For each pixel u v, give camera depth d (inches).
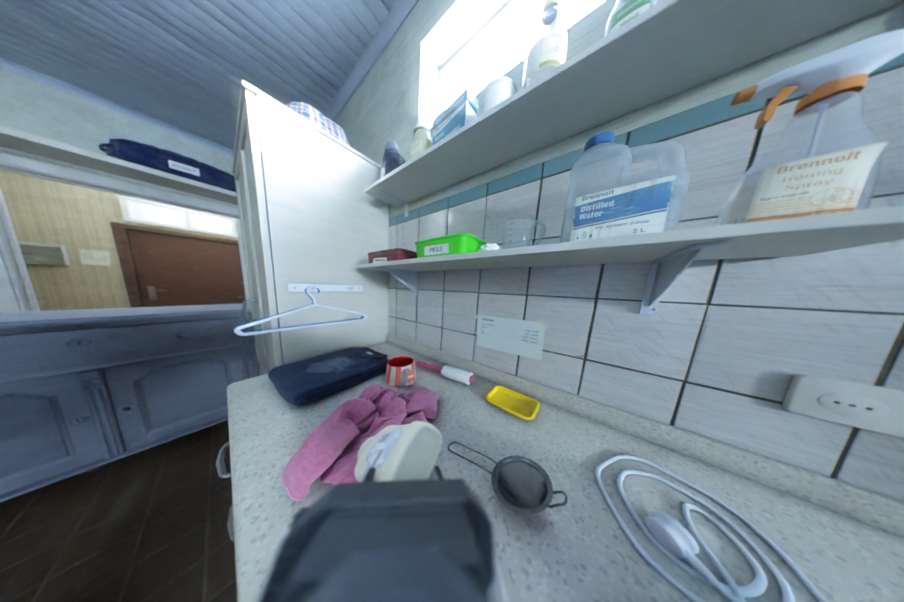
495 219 21.28
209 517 27.95
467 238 17.07
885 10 8.56
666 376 14.01
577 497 10.39
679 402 13.75
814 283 10.18
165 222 88.81
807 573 7.80
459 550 3.22
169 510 28.64
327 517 3.85
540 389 19.23
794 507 10.25
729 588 7.23
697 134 12.11
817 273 10.10
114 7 27.40
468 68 27.39
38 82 37.39
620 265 15.02
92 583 21.63
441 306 27.88
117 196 79.28
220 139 52.59
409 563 2.41
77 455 31.48
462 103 19.18
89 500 29.58
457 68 27.44
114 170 42.37
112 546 24.63
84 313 32.78
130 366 34.13
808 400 10.37
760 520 9.60
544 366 19.44
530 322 19.86
